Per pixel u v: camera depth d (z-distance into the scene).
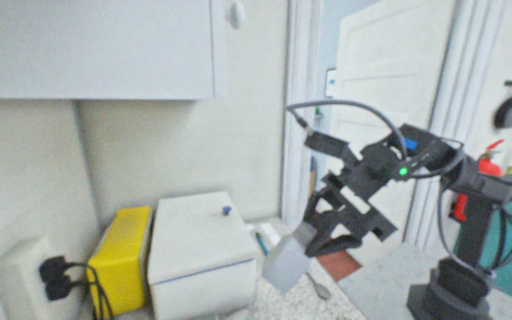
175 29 0.279
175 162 0.731
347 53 1.862
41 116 0.435
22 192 0.365
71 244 0.505
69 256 0.492
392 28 1.455
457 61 1.149
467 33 1.110
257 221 0.883
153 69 0.282
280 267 0.310
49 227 0.429
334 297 0.554
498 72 1.206
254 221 0.883
